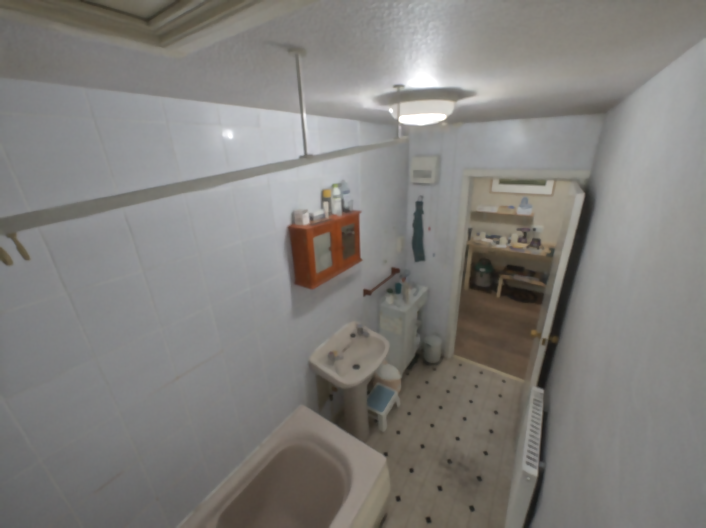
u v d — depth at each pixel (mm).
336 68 720
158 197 424
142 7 427
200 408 1350
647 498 428
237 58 625
